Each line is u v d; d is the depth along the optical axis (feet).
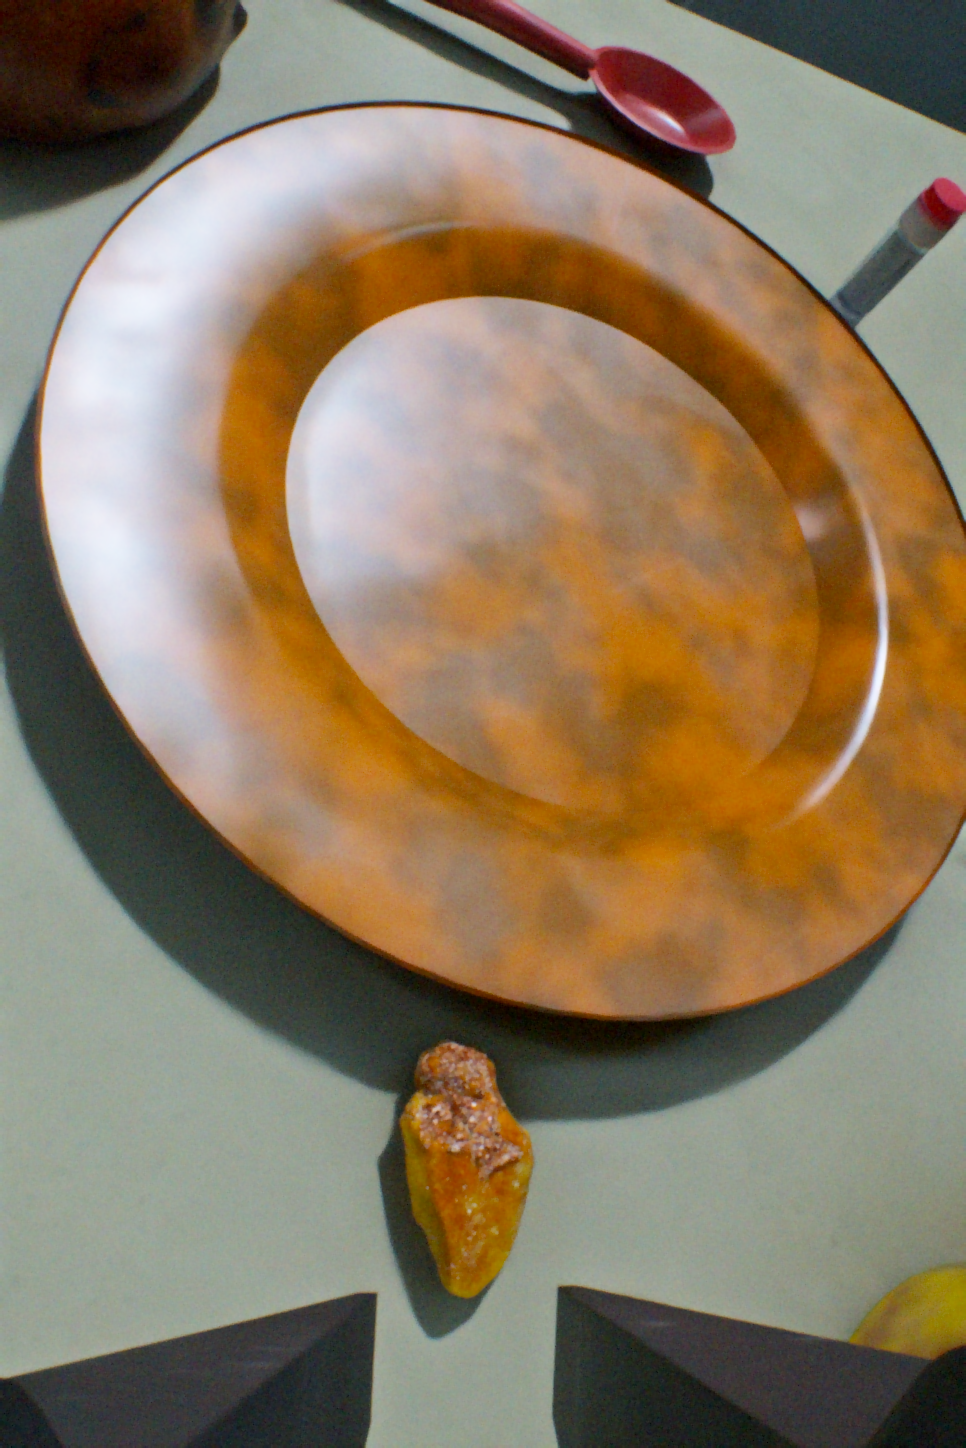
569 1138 0.653
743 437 0.916
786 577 0.883
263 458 0.688
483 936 0.614
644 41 1.080
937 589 0.903
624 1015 0.630
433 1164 0.575
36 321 0.685
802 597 0.882
